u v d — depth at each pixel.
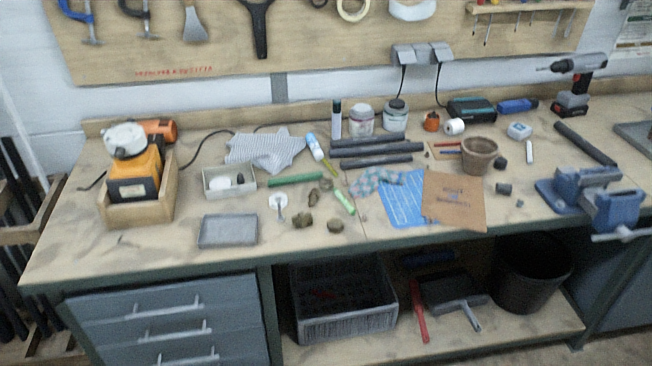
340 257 1.846
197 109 1.540
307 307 1.816
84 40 1.292
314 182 1.329
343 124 1.593
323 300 1.858
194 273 1.102
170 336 1.214
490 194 1.288
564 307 1.835
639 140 1.512
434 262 1.989
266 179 1.339
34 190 1.490
